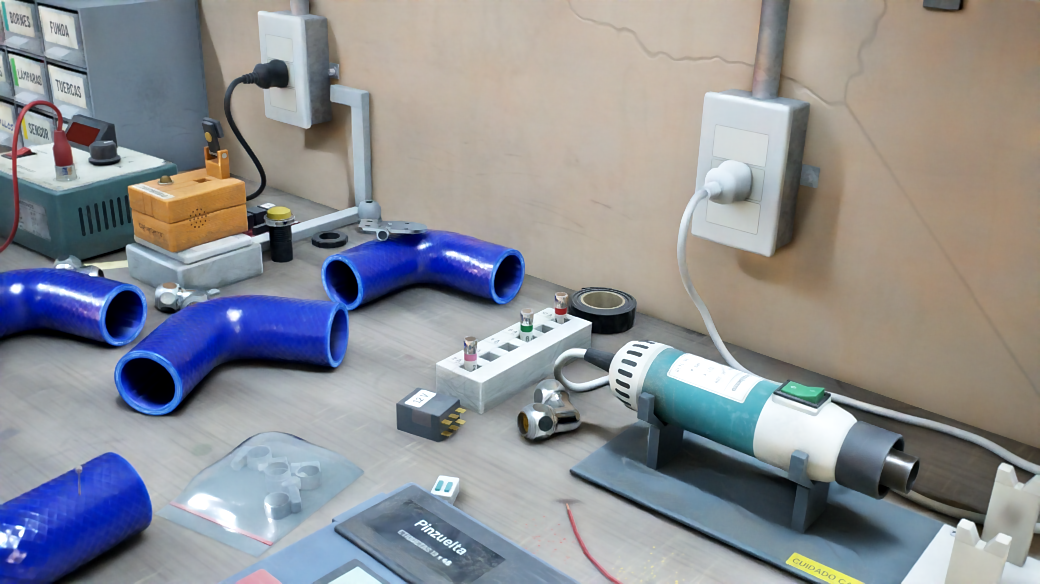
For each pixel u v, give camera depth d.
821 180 0.760
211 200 0.899
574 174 0.911
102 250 0.974
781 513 0.613
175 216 0.876
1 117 1.295
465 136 0.985
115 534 0.557
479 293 0.893
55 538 0.528
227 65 1.202
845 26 0.715
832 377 0.803
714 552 0.588
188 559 0.571
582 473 0.647
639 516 0.618
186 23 1.196
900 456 0.555
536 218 0.956
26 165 0.994
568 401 0.709
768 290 0.817
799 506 0.590
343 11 1.045
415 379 0.771
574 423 0.698
